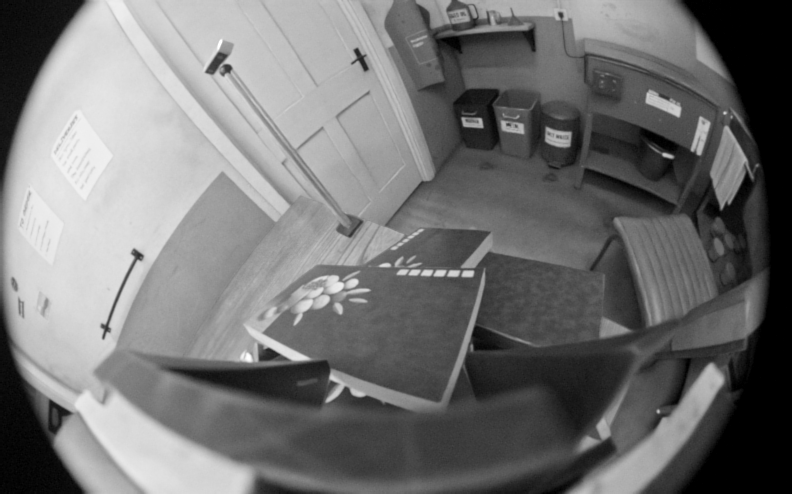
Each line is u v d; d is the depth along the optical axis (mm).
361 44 943
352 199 1357
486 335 149
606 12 363
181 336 778
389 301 150
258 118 360
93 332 401
